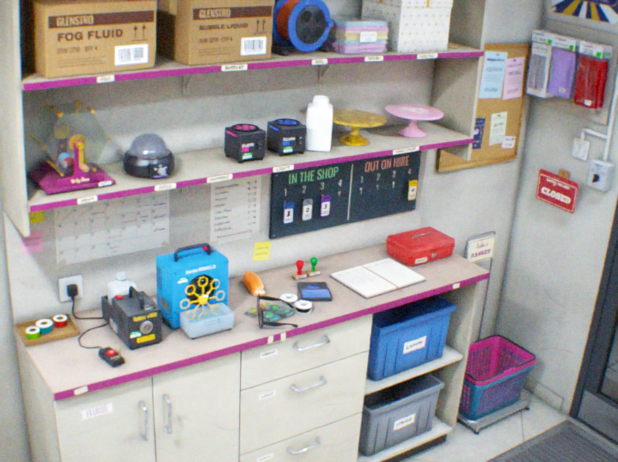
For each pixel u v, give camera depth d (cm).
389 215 341.8
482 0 298.5
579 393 378.9
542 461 351.0
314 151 282.9
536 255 389.3
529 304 398.3
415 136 309.0
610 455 355.8
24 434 275.8
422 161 342.4
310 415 294.3
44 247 254.3
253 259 307.0
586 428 376.9
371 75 309.8
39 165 243.8
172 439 259.3
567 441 365.7
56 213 252.8
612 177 343.9
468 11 305.7
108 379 233.9
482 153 364.7
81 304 269.6
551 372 392.5
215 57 240.0
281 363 276.3
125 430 246.7
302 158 274.3
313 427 297.6
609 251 351.8
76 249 261.5
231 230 296.5
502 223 394.3
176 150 271.4
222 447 273.9
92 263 266.9
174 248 284.5
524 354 389.3
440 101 328.1
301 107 295.8
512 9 347.2
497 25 345.0
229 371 263.7
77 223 258.5
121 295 256.9
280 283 302.6
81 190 232.1
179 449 262.6
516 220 396.6
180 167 257.3
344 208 323.8
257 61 247.8
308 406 291.9
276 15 262.2
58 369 235.9
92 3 211.7
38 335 250.6
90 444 240.4
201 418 263.6
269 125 276.6
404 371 327.6
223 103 275.8
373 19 279.9
